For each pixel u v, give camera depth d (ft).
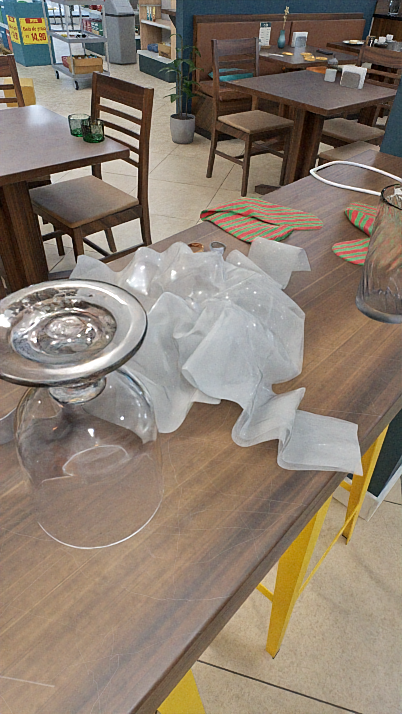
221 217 1.985
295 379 1.258
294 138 9.308
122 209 6.619
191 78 13.611
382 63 9.846
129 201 6.692
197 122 14.140
